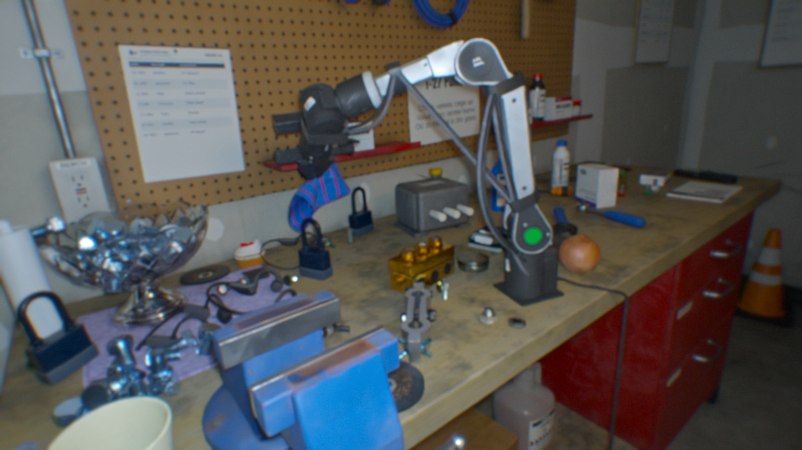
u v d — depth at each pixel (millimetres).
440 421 530
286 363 452
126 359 561
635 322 1200
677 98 2413
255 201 1029
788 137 2221
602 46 1830
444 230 1120
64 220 808
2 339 786
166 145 866
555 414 1434
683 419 1405
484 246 968
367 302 766
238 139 951
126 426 396
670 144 2481
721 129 2438
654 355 1178
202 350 620
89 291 856
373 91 652
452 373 564
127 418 395
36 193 775
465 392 550
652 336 1170
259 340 416
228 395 515
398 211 1156
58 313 605
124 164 829
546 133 1665
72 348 607
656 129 2325
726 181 1380
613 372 1290
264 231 1058
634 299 1187
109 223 705
